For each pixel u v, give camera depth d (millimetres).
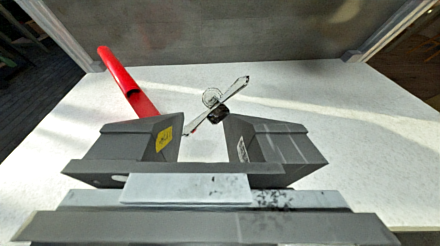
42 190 255
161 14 379
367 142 290
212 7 367
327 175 252
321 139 299
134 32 420
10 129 1276
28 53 2345
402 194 228
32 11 345
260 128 55
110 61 270
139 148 50
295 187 242
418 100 360
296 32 425
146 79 473
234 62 519
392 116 331
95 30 414
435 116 326
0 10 1766
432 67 1623
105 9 368
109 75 498
